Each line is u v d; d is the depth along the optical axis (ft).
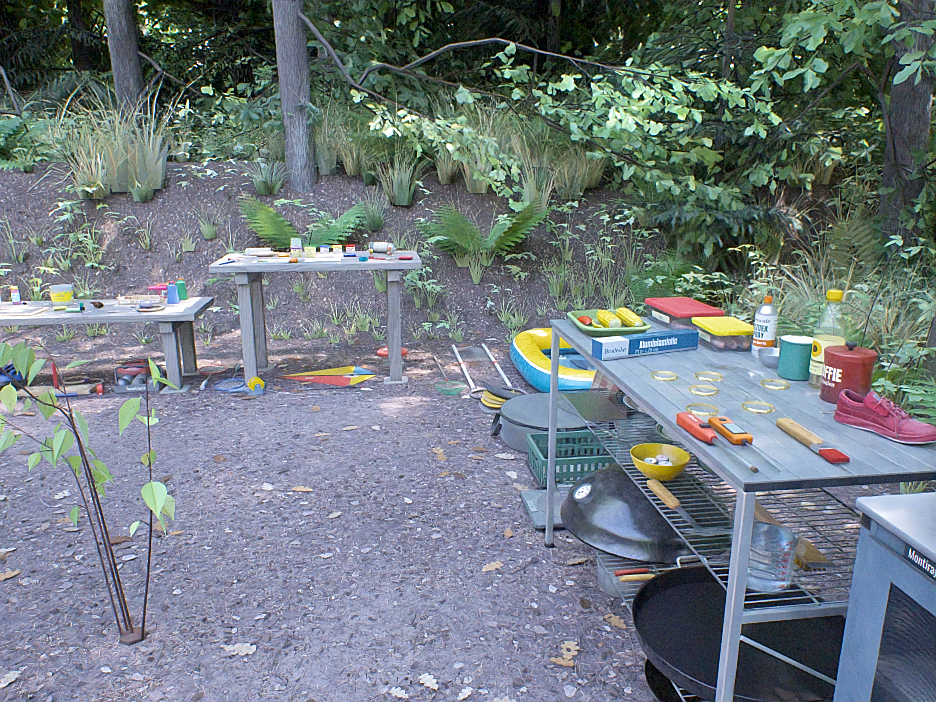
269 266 13.238
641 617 5.566
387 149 21.457
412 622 6.770
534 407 11.333
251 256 14.307
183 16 33.335
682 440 4.422
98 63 36.649
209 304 14.544
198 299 14.690
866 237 19.494
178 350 13.709
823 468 3.816
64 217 17.990
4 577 7.509
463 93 19.253
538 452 9.615
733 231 18.928
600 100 17.112
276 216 18.172
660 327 7.156
